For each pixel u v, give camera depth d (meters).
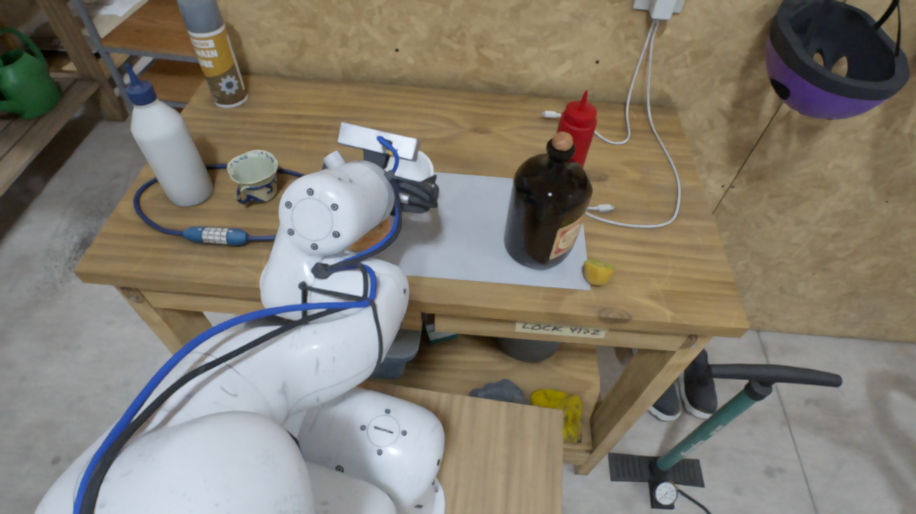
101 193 1.992
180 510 0.198
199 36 0.859
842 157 1.120
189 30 0.856
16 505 1.281
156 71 2.096
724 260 0.790
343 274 0.453
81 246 1.820
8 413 1.429
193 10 0.823
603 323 0.728
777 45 0.787
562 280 0.750
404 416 0.469
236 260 0.746
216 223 0.789
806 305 1.580
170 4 2.017
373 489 0.402
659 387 0.929
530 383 1.356
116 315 1.650
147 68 2.106
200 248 0.757
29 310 1.645
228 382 0.308
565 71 1.008
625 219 0.835
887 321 1.619
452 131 0.959
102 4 2.421
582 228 0.817
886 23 0.880
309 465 0.405
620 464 1.418
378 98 1.015
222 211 0.805
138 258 0.740
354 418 0.461
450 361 1.386
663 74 0.996
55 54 2.322
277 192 0.837
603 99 1.052
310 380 0.364
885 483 1.420
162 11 1.978
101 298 1.688
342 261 0.434
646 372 0.943
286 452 0.245
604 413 1.180
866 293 1.509
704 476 1.416
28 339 1.579
